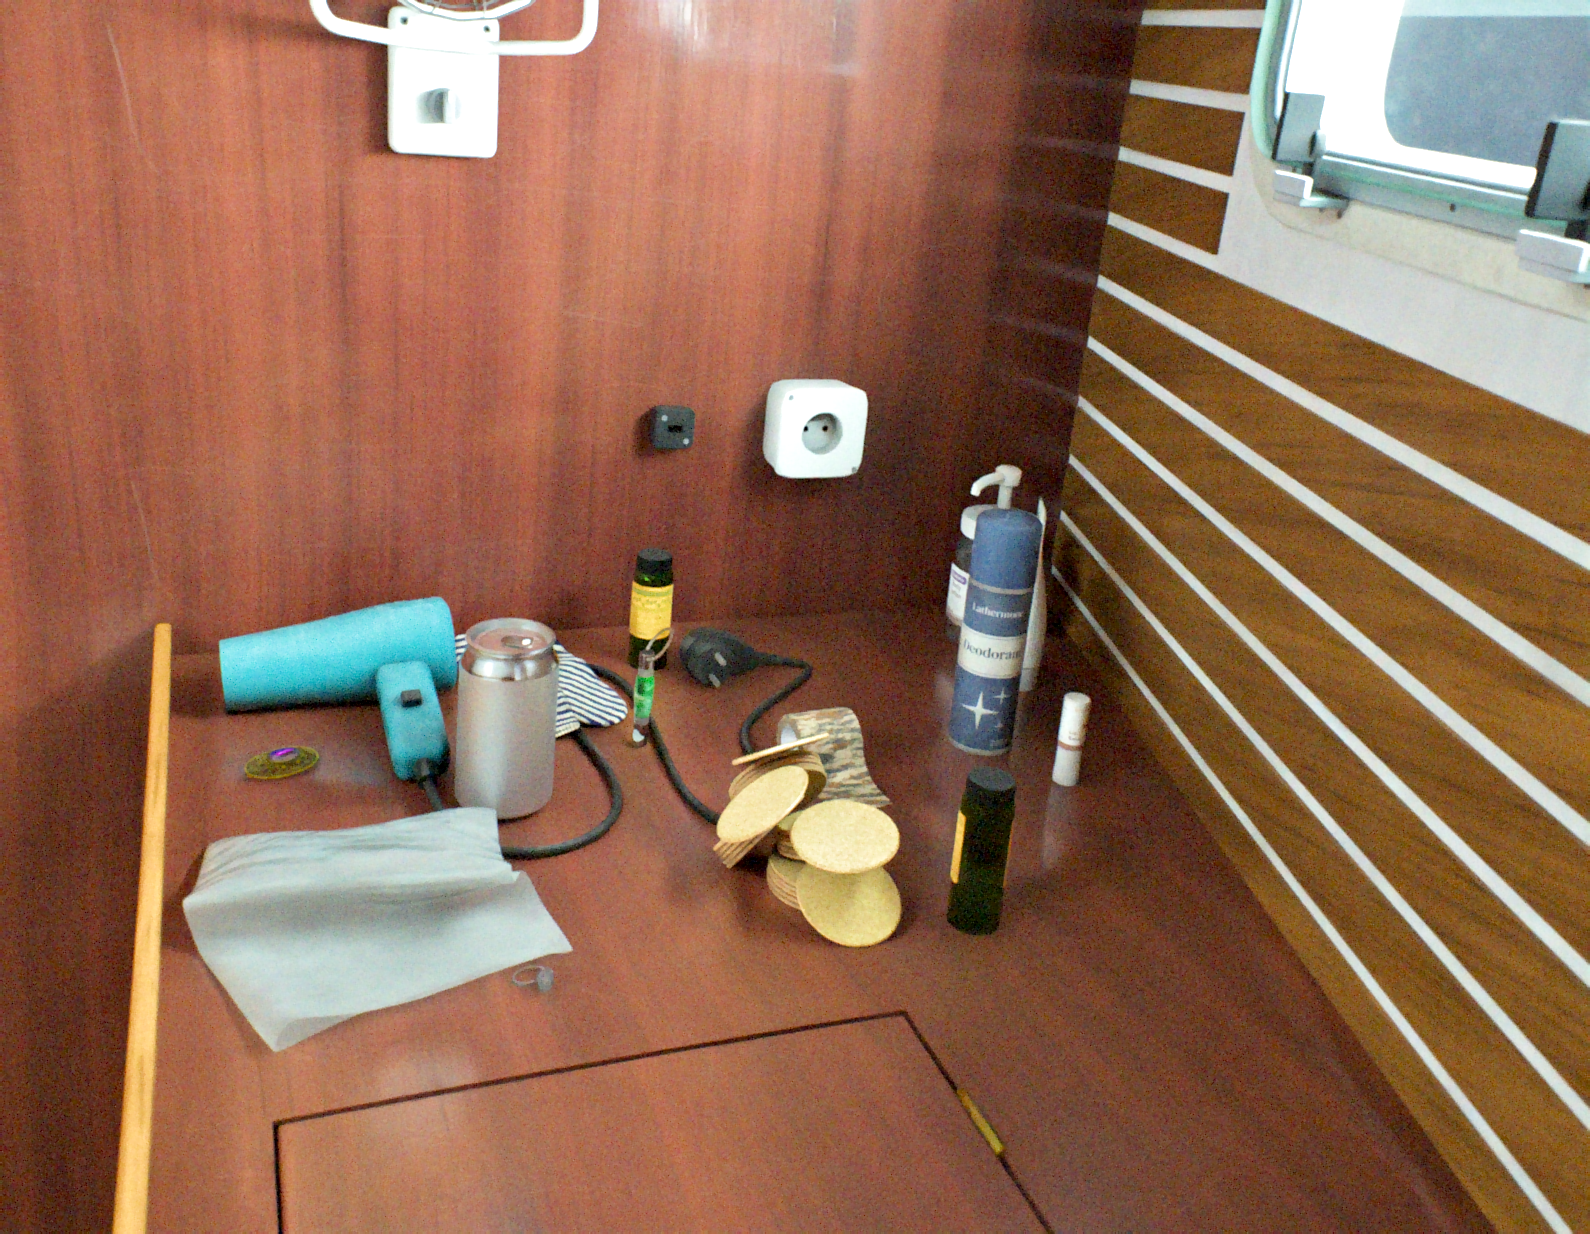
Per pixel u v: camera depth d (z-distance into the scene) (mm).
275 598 1227
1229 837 1046
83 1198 1336
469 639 983
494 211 1190
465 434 1238
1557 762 709
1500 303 778
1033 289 1379
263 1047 783
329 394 1190
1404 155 920
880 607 1430
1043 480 1449
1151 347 1242
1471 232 799
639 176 1221
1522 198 754
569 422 1265
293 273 1153
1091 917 959
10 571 1152
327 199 1145
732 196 1253
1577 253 662
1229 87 1122
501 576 1288
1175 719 1148
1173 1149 770
